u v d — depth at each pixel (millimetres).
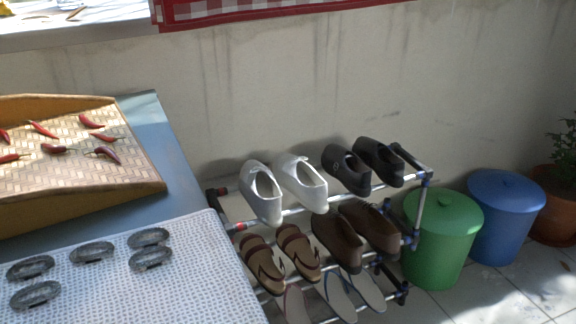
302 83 1244
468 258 1739
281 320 1508
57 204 616
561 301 1566
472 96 1544
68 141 809
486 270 1687
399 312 1532
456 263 1525
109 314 499
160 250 578
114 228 622
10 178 715
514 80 1590
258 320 490
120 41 999
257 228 1446
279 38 1149
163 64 1063
